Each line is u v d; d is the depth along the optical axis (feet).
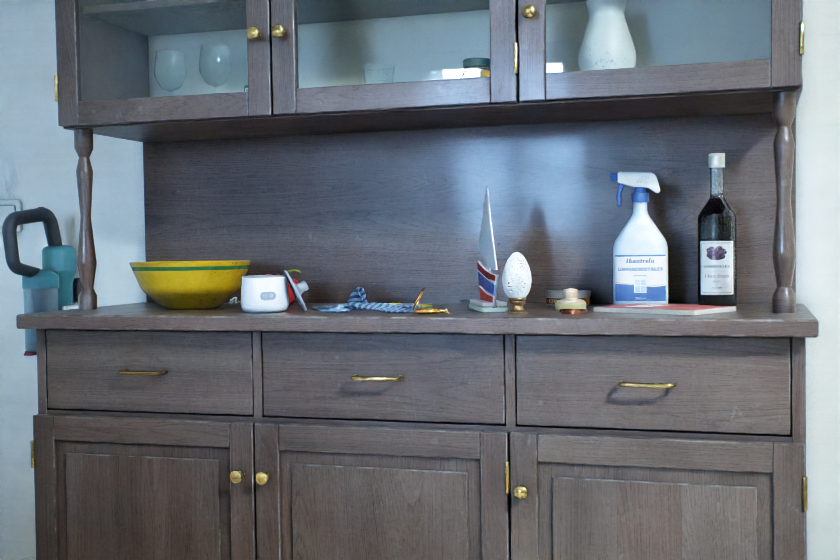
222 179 8.399
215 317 6.760
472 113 7.010
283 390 6.783
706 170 7.324
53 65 8.914
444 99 6.702
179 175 8.508
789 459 5.837
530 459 6.258
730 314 6.195
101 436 7.103
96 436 7.114
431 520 6.457
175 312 7.163
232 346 6.877
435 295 7.923
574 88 6.462
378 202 8.027
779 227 6.269
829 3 7.144
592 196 7.557
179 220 8.523
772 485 5.893
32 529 9.144
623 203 7.496
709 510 5.977
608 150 7.513
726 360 5.983
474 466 6.386
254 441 6.807
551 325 6.132
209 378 6.934
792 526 5.846
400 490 6.508
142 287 7.495
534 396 6.310
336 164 8.114
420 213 7.934
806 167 7.223
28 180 9.027
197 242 8.483
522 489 6.181
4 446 9.197
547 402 6.289
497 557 6.338
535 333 6.165
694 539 6.007
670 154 7.390
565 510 6.215
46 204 8.985
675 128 7.374
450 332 6.313
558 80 6.488
